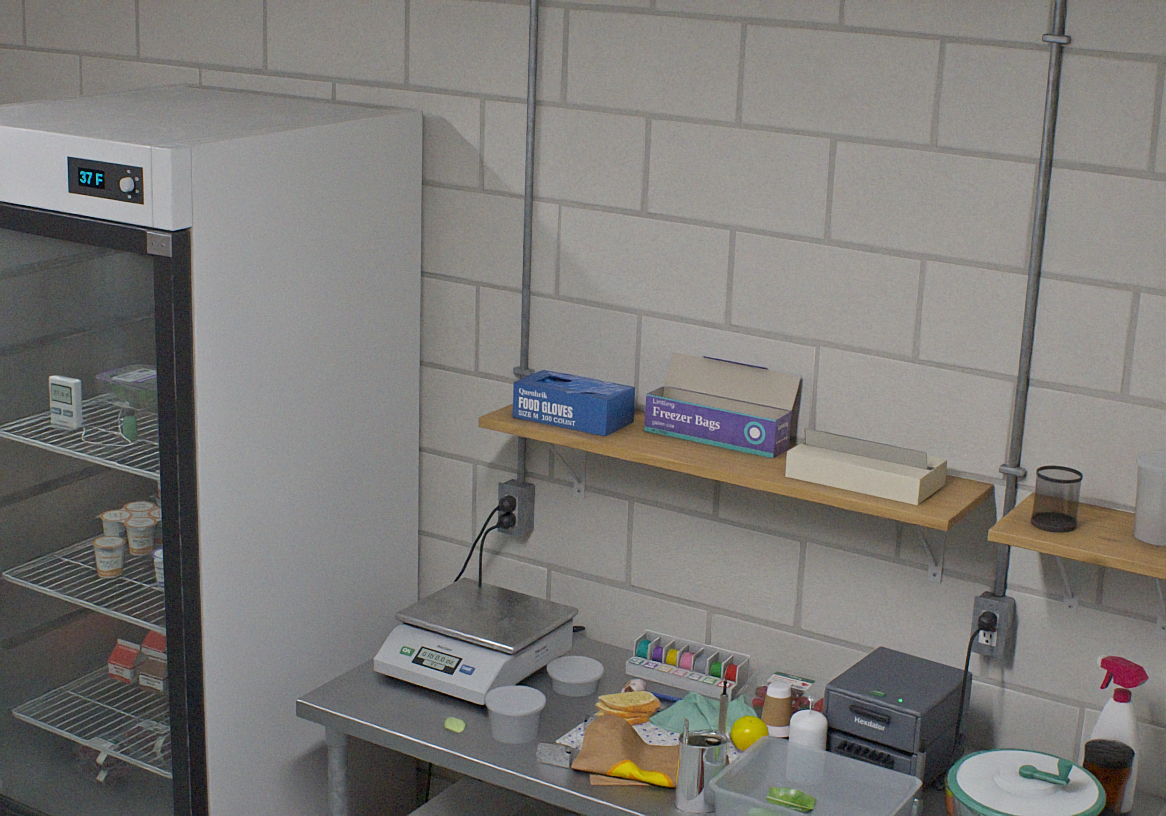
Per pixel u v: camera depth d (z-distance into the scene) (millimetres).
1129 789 3226
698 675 3687
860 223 3426
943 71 3272
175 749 3564
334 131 3592
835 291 3486
